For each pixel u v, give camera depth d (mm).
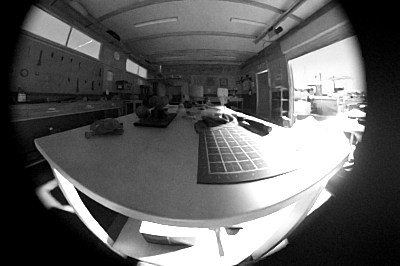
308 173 56
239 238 162
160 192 80
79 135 177
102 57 1915
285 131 206
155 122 354
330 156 54
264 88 3327
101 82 1943
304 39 1224
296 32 1385
